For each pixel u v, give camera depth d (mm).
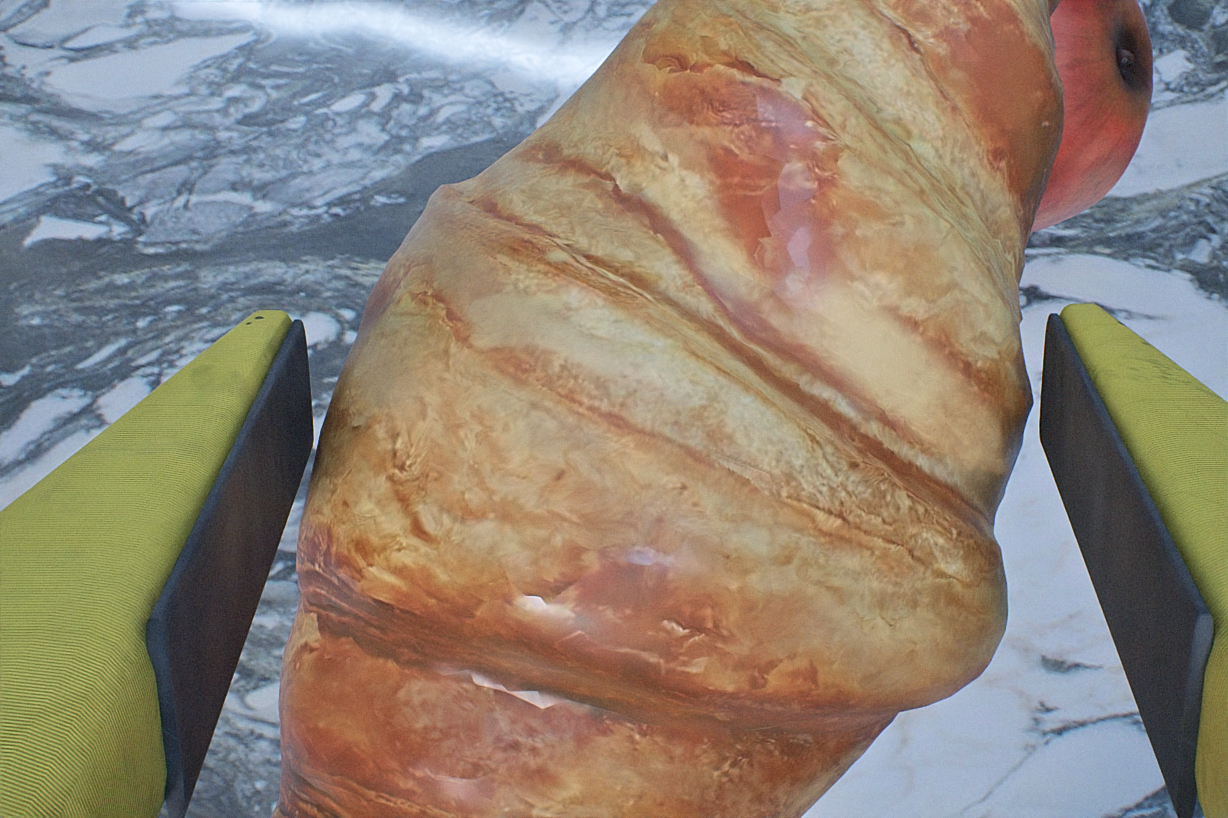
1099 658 498
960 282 184
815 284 180
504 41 516
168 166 504
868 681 179
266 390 178
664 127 185
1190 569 147
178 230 502
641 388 172
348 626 184
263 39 512
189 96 508
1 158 502
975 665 188
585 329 174
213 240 502
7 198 500
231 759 480
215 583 156
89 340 495
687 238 182
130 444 166
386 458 177
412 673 180
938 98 187
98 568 145
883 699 182
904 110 185
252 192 505
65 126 504
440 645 178
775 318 180
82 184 502
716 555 171
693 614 171
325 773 185
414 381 178
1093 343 184
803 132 180
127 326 497
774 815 188
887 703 182
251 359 184
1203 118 525
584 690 177
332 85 511
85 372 494
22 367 493
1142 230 518
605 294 176
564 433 172
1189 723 141
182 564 148
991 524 194
